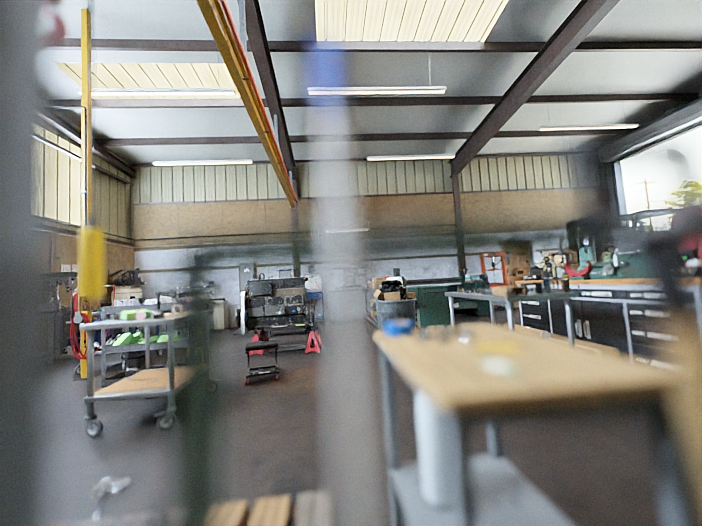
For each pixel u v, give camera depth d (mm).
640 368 675
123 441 2209
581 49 5470
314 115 7118
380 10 4700
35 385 242
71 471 1870
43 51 267
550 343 952
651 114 8062
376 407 2520
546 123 8127
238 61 3272
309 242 313
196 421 291
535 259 9339
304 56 5450
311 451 1917
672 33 5528
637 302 2413
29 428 236
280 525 1167
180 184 8854
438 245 324
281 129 6479
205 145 8061
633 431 1931
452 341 1066
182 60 5366
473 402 575
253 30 4223
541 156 9841
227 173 8988
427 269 9043
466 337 1068
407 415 2338
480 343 1009
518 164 9758
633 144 334
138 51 5134
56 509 1541
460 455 585
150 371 2976
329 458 1828
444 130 8117
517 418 599
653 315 315
